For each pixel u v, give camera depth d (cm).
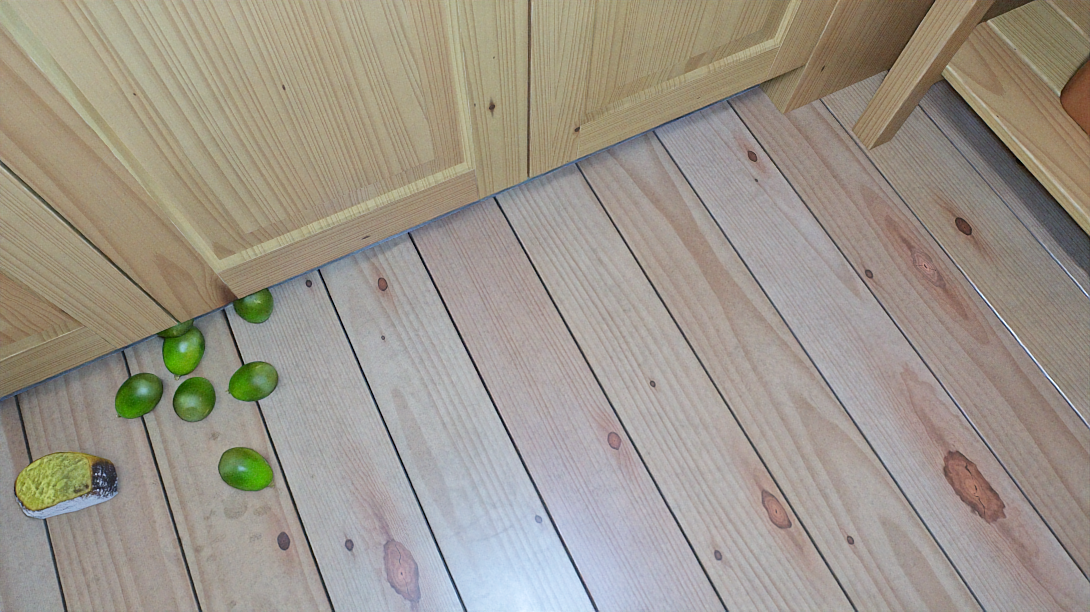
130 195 65.2
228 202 72.1
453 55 70.1
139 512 87.6
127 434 91.4
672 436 92.8
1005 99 96.0
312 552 87.2
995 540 88.5
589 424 93.2
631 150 110.5
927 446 93.1
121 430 91.5
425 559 86.2
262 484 86.6
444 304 101.4
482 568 85.9
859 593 85.7
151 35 53.2
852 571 86.7
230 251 79.7
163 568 85.1
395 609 83.9
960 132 113.3
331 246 86.6
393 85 69.1
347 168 76.1
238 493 88.7
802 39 97.2
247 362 95.5
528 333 98.1
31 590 83.8
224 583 84.6
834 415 94.4
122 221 67.4
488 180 90.4
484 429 92.6
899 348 98.4
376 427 92.4
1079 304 101.7
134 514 87.5
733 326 99.2
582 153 95.5
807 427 93.7
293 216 78.9
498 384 95.1
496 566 86.0
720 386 95.7
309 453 90.9
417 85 70.6
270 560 85.7
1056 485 91.4
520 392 94.7
